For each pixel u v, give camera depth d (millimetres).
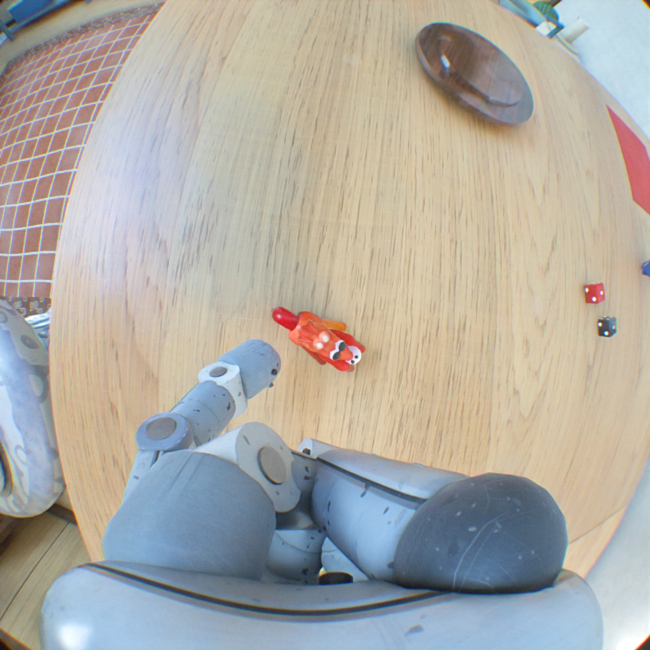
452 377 187
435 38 154
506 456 201
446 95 177
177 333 160
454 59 152
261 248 165
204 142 155
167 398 161
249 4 148
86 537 153
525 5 304
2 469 191
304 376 172
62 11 564
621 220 218
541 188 193
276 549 61
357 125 168
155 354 159
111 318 153
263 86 158
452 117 178
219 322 164
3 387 203
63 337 148
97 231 148
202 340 163
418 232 178
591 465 230
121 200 149
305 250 168
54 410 148
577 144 202
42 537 584
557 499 222
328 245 170
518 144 188
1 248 716
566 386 208
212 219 159
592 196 207
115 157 146
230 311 164
